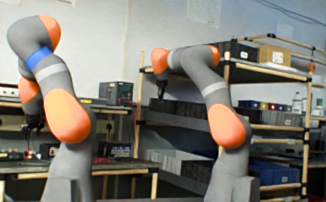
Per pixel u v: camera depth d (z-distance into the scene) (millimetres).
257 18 3817
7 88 2090
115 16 2795
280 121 2590
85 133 1514
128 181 2888
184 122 2542
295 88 4253
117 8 2804
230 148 1825
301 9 4303
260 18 3847
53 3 2501
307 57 3953
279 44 4054
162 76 2358
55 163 1524
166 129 3110
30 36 1555
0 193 1724
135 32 2906
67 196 1437
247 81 3196
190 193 3287
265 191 2550
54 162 1534
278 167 2837
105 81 2751
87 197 1520
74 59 2599
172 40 3135
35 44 1561
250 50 2461
